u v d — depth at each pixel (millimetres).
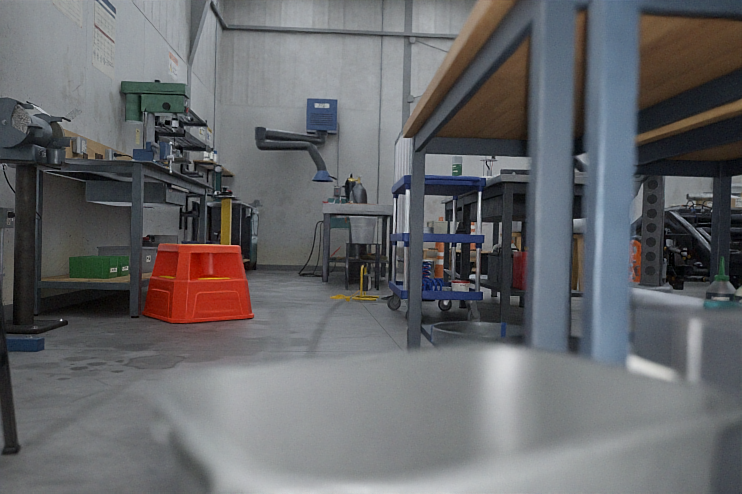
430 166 9072
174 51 6343
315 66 8968
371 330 3214
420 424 554
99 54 4379
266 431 474
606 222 651
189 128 7027
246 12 8906
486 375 592
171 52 6223
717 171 2239
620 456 334
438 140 2164
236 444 460
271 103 8940
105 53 4490
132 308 3445
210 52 8084
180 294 3297
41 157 2939
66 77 3867
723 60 1206
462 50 1186
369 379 527
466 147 2170
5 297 3218
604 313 652
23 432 1439
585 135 2028
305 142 8147
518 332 1878
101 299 4385
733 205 7811
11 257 3267
